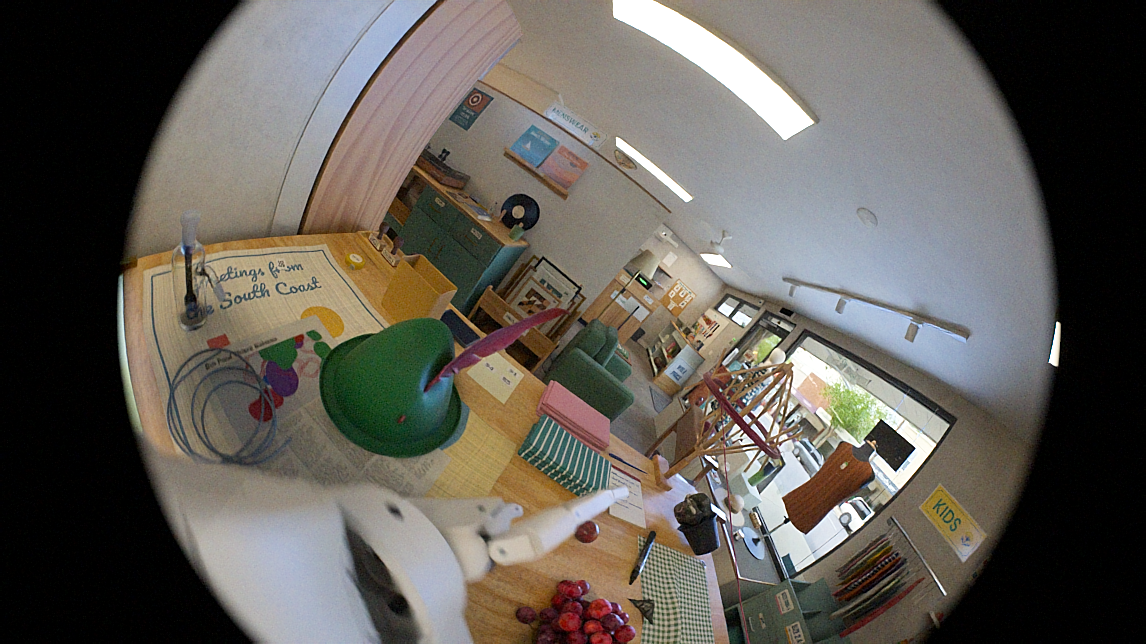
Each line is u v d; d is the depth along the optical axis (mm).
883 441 1157
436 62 395
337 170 398
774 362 2691
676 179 2917
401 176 609
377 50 254
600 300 4344
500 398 536
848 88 479
